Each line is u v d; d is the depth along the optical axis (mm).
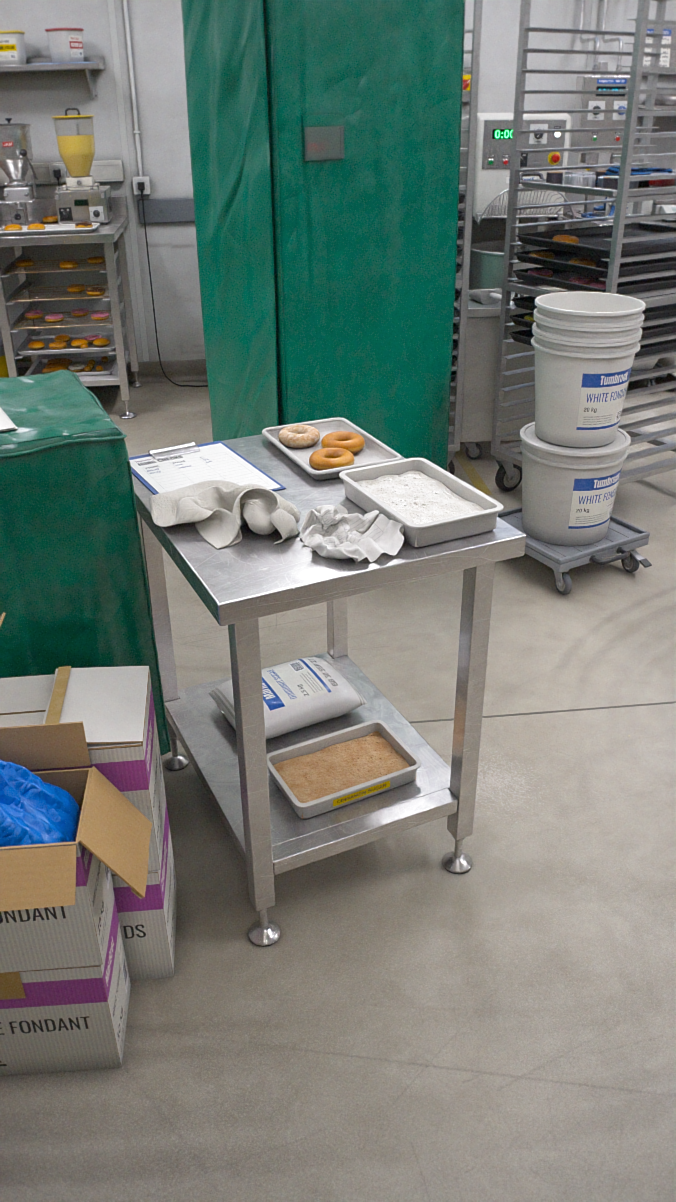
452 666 2643
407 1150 1424
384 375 2935
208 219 2839
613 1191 1361
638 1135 1436
